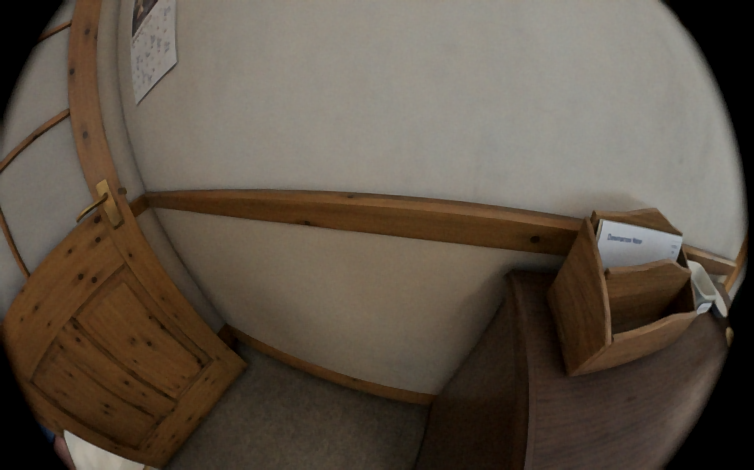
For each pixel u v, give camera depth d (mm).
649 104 71
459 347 418
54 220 148
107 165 289
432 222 260
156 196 471
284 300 524
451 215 242
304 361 813
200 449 465
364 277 372
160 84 262
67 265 189
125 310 377
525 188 208
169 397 474
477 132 196
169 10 148
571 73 117
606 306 98
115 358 308
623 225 118
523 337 171
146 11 136
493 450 133
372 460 542
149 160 418
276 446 574
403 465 512
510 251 257
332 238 343
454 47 153
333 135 249
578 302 137
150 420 351
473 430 212
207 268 617
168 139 343
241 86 237
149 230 568
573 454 55
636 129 101
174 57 216
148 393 388
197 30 185
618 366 96
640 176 123
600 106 118
